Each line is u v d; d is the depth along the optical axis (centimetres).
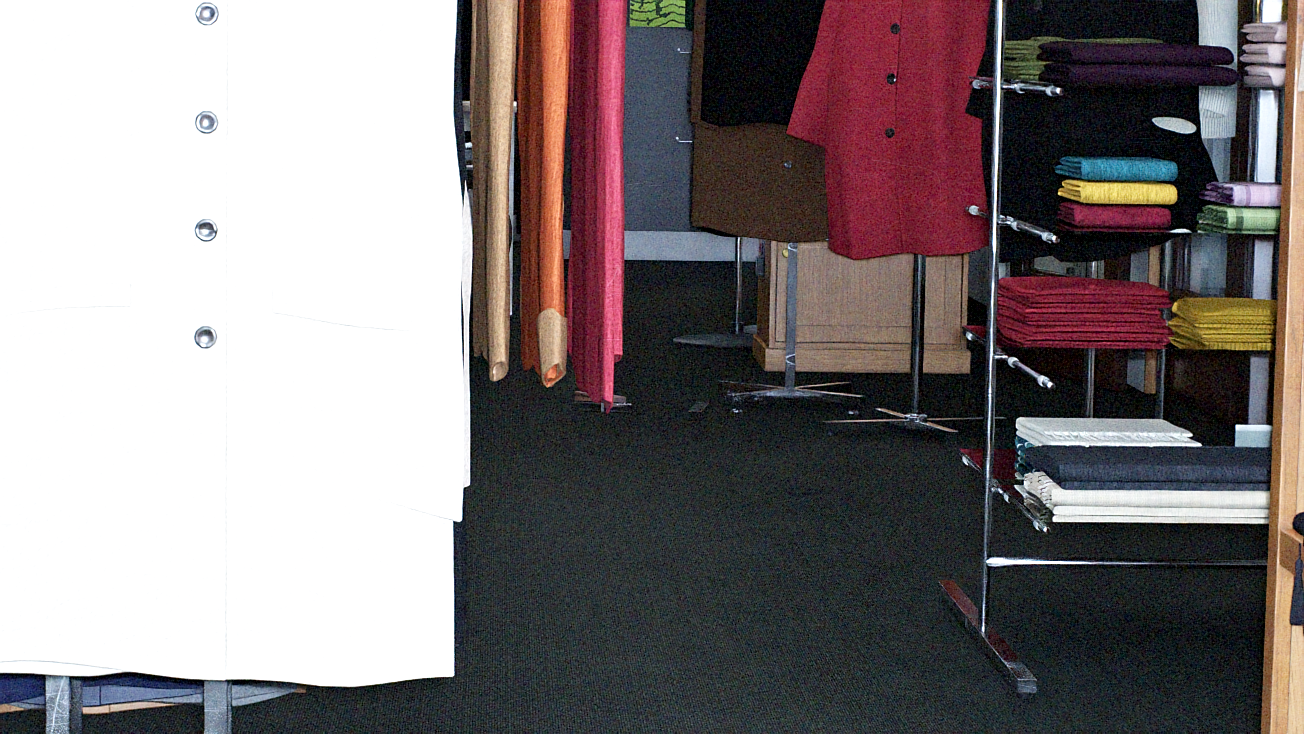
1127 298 534.2
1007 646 511.7
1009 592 582.6
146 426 303.9
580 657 514.3
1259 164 673.3
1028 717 473.9
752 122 843.0
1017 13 685.3
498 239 339.5
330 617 307.9
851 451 780.9
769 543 635.0
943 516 675.5
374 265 304.7
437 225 304.5
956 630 543.8
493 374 348.1
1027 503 689.6
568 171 1446.6
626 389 911.0
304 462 306.1
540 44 343.2
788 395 871.2
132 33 299.7
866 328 968.6
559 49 338.0
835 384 885.9
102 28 299.5
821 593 578.2
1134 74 483.8
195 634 306.7
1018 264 991.5
